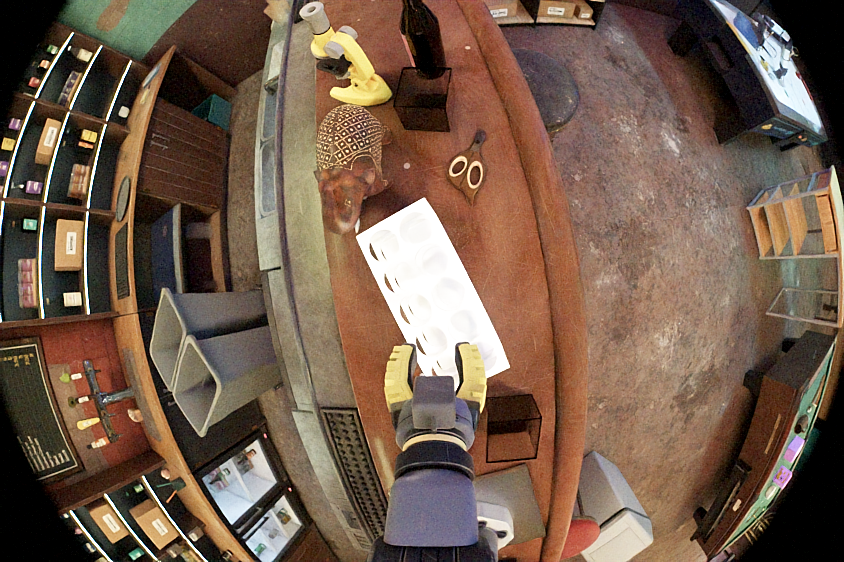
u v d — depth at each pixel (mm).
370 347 427
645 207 1231
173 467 868
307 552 1329
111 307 982
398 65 424
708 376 1057
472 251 398
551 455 363
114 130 858
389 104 426
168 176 1195
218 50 1352
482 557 59
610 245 1287
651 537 428
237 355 951
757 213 883
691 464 997
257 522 1113
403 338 417
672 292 1181
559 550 318
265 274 785
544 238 367
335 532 1639
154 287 1399
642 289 1236
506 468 378
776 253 702
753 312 937
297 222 485
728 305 1036
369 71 350
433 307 317
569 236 350
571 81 649
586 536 579
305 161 485
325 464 747
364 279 430
